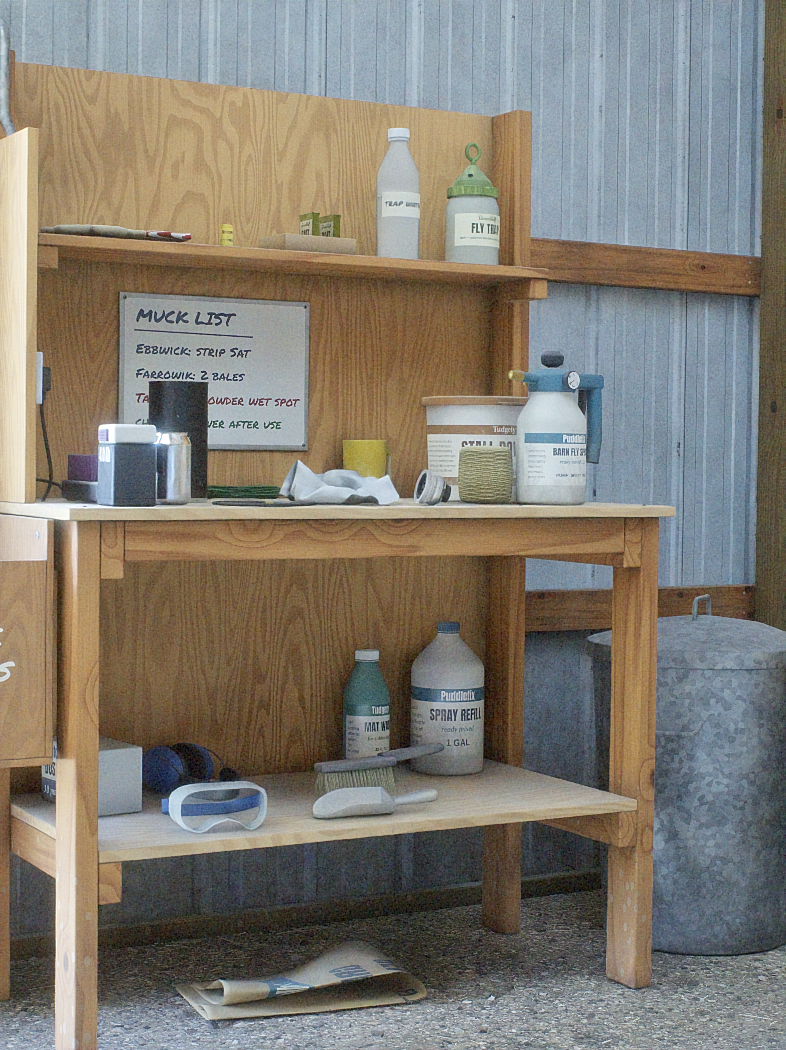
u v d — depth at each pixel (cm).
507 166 370.1
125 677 341.2
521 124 367.8
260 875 377.2
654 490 421.6
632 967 335.5
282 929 374.6
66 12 351.5
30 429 297.1
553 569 409.1
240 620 352.0
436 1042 304.4
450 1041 305.0
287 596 356.5
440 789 341.9
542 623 403.3
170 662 345.4
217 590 349.5
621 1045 303.3
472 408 339.9
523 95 401.1
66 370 333.8
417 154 367.0
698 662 352.9
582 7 407.7
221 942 363.8
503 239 371.5
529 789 343.0
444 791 339.9
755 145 434.8
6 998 322.9
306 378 356.3
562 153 406.8
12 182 301.6
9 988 323.2
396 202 348.8
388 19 385.0
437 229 369.8
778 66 423.0
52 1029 308.4
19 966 344.9
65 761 286.4
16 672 281.8
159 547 288.0
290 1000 322.5
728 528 432.7
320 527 301.3
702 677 354.0
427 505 316.3
